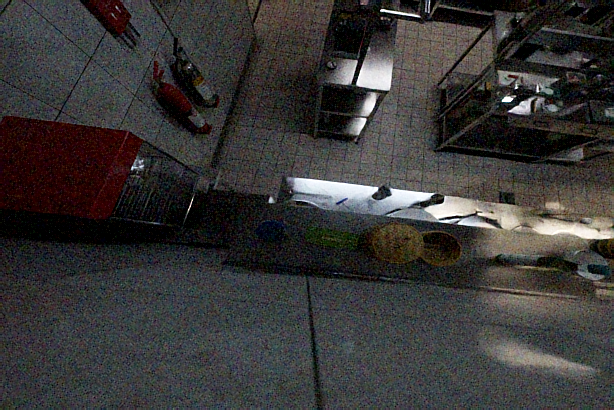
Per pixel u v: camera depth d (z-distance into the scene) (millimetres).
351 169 2373
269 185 2259
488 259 699
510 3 2806
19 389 112
